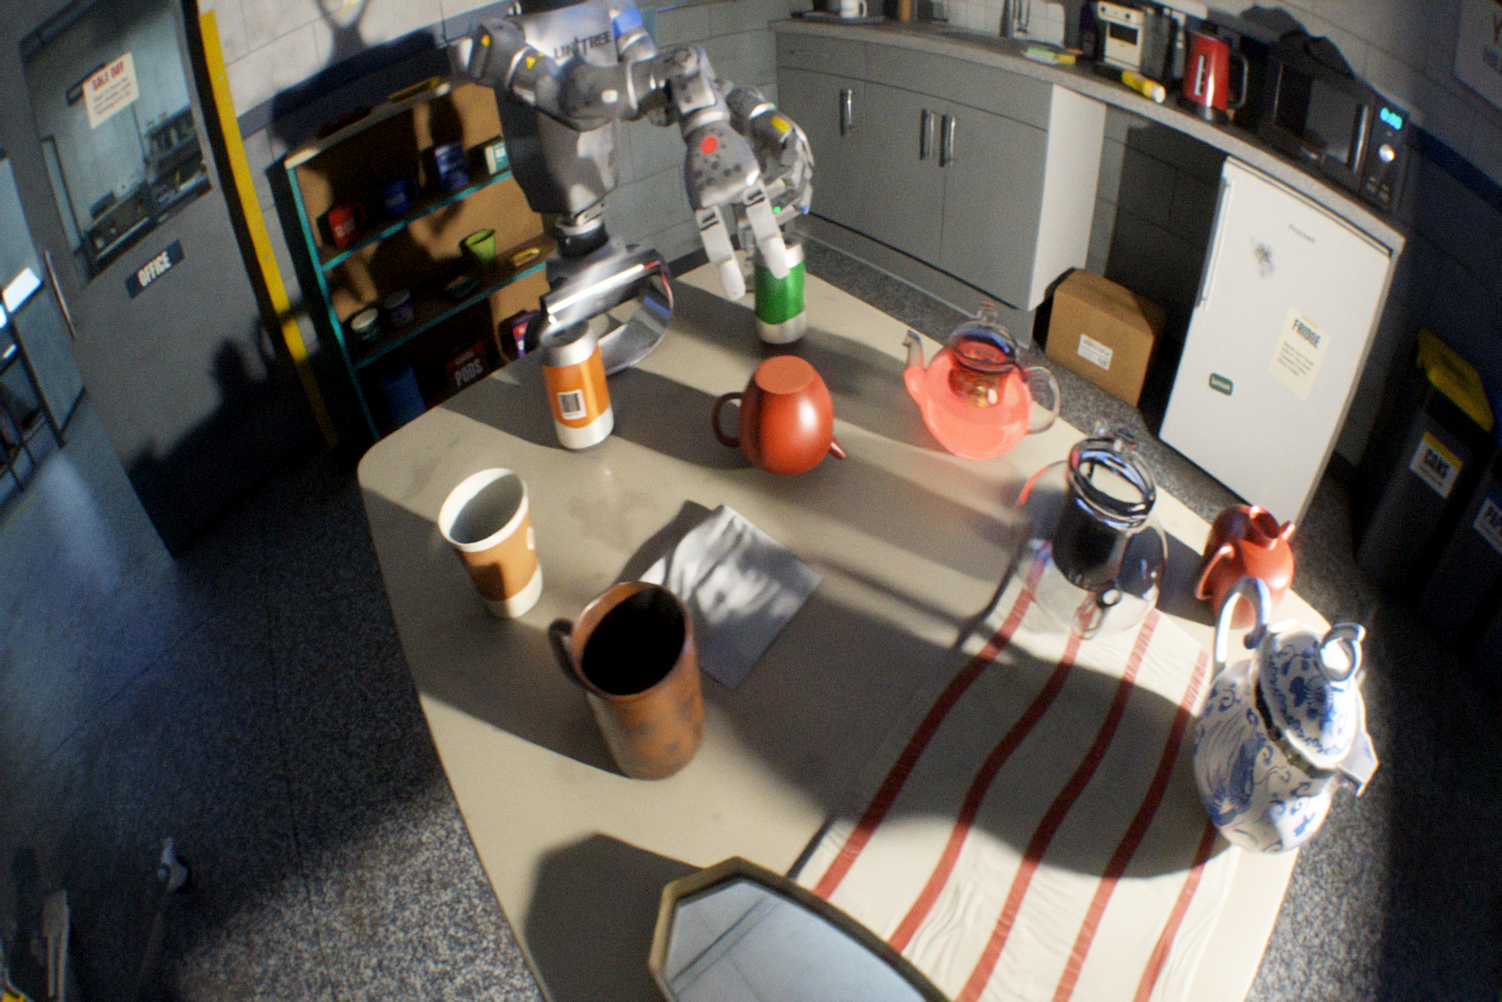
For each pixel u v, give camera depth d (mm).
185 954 836
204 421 1720
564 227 979
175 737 1236
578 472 657
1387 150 816
